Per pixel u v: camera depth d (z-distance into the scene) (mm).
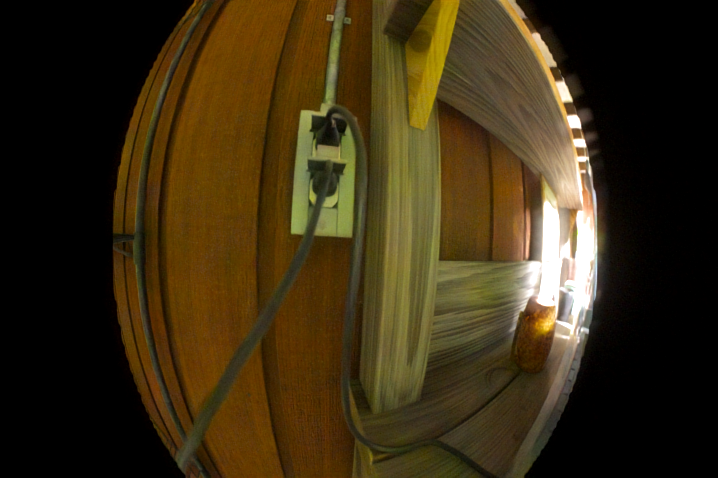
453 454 113
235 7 181
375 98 219
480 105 240
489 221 351
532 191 406
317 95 244
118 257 116
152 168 168
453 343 268
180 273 202
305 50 233
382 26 161
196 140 199
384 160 188
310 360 259
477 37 123
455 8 95
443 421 163
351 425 128
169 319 201
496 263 289
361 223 107
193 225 207
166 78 117
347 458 284
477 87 204
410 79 171
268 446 245
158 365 146
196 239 210
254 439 238
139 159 146
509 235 364
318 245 255
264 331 78
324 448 271
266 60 219
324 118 179
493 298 291
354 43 251
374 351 197
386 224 181
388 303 184
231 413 227
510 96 181
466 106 258
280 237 242
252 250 234
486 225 335
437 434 149
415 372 197
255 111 223
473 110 261
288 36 232
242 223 229
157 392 163
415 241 188
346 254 265
